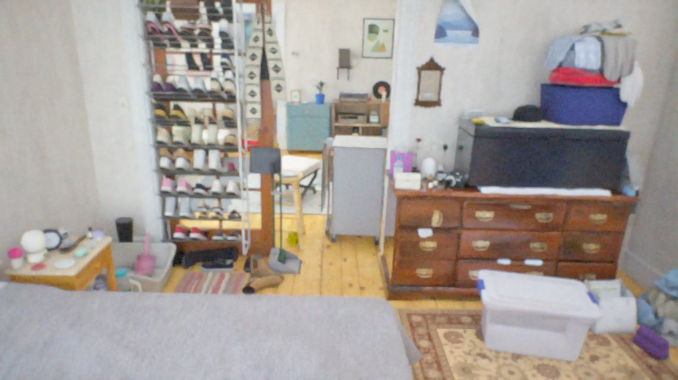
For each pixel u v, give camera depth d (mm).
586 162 2977
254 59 3205
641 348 2751
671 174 3237
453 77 3262
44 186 2844
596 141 2934
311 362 1741
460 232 3062
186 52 2982
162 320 2036
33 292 2053
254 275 3350
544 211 3007
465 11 3119
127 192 3513
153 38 3057
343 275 3521
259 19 3119
